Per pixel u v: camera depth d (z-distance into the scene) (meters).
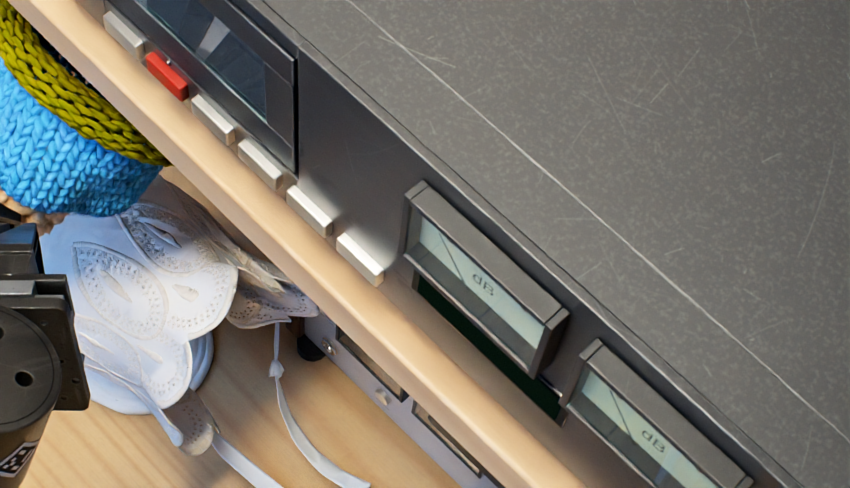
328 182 0.515
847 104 0.466
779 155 0.454
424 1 0.472
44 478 1.014
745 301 0.428
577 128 0.453
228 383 1.059
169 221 0.889
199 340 1.064
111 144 0.696
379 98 0.453
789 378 0.417
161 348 0.869
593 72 0.464
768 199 0.446
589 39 0.470
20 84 0.692
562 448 0.509
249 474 1.015
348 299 0.557
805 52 0.474
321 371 1.069
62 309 0.606
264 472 1.019
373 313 0.555
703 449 0.415
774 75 0.469
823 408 0.413
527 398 0.504
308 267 0.563
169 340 0.863
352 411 1.056
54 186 0.723
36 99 0.689
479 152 0.446
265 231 0.570
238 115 0.540
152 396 0.875
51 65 0.689
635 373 0.425
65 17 0.610
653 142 0.452
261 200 0.575
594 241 0.434
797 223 0.442
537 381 0.483
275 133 0.523
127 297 0.868
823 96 0.466
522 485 0.534
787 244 0.439
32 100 0.705
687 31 0.475
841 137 0.459
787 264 0.435
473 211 0.440
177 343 0.859
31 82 0.683
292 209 0.574
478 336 0.497
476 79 0.459
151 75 0.599
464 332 0.505
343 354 1.030
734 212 0.443
